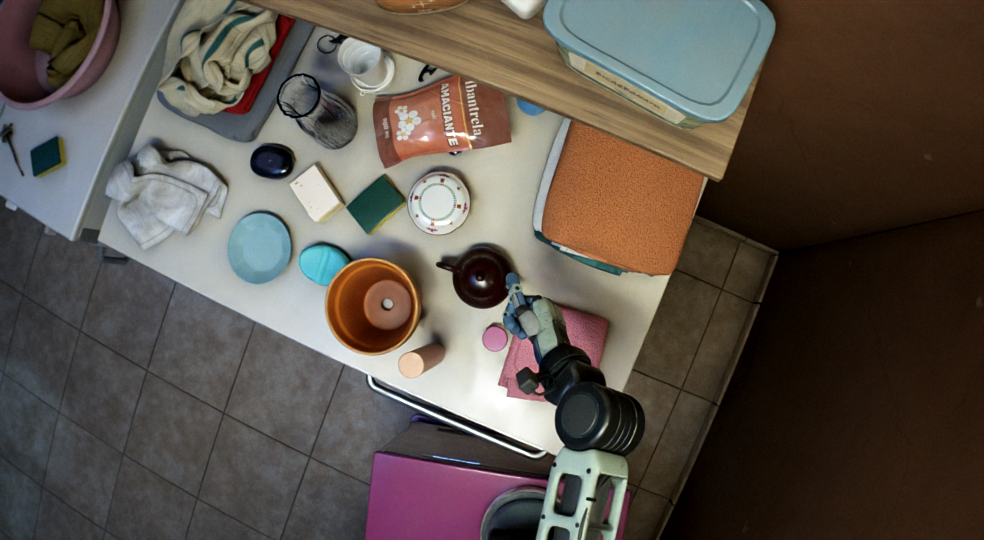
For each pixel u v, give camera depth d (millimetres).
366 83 1220
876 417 1059
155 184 1210
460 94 1169
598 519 818
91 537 2134
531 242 1223
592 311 1217
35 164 1275
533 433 1215
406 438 1667
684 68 638
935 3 543
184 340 2136
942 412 866
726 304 2081
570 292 1219
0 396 2160
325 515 2107
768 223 1726
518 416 1217
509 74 747
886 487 934
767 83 917
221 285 1240
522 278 1222
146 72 1309
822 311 1497
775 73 873
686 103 636
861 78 766
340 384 2115
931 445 860
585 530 790
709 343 2080
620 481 849
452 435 1787
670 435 2077
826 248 1623
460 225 1185
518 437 1216
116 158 1341
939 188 960
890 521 881
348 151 1238
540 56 746
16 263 2168
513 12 748
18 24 1237
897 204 1128
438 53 750
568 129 1127
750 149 1230
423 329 1226
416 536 1476
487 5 750
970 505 713
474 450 1655
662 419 2079
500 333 1197
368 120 1238
